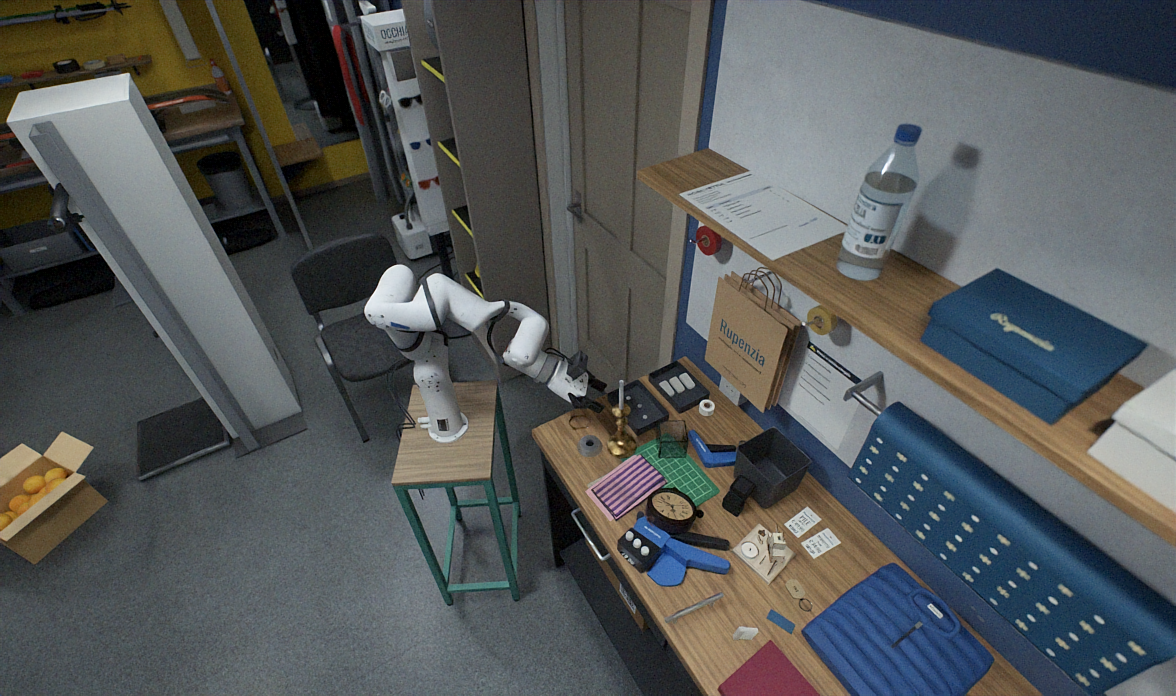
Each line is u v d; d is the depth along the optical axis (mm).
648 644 1999
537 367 1498
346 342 2674
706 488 1557
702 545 1425
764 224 1158
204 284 2366
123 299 2280
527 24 2037
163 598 2296
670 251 1766
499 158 2320
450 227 2813
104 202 2023
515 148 2331
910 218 1031
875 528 1437
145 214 2114
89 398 3125
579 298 2864
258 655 2126
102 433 2939
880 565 1387
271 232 4342
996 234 913
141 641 2177
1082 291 838
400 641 2146
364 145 3818
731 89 1294
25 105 1883
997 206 896
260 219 4492
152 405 3071
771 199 1230
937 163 953
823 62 1068
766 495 1460
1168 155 705
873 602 1265
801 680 1189
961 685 1144
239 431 2722
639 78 1804
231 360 2621
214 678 2074
